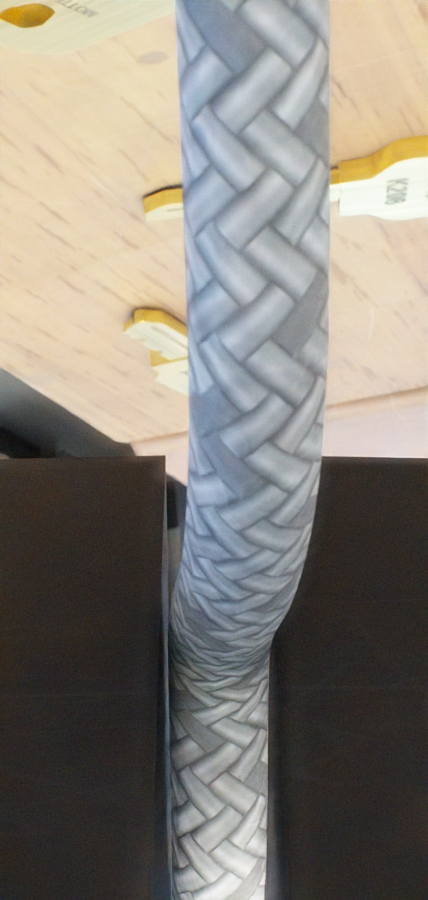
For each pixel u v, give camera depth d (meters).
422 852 0.078
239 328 0.067
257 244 0.065
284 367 0.068
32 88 0.247
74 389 0.372
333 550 0.094
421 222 0.308
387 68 0.253
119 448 4.106
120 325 0.339
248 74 0.062
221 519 0.073
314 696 0.086
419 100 0.263
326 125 0.065
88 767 0.082
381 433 0.429
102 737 0.084
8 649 0.089
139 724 0.084
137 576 0.093
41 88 0.247
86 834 0.079
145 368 0.364
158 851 0.087
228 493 0.072
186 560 0.080
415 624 0.090
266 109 0.063
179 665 0.094
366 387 0.393
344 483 0.099
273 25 0.062
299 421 0.070
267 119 0.063
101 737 0.084
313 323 0.068
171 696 0.098
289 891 0.077
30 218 0.288
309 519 0.075
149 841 0.079
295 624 0.090
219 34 0.062
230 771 0.098
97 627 0.090
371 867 0.078
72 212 0.287
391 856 0.078
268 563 0.076
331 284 0.331
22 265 0.306
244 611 0.080
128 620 0.090
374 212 0.292
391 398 0.410
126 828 0.079
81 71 0.244
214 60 0.063
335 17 0.238
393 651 0.088
